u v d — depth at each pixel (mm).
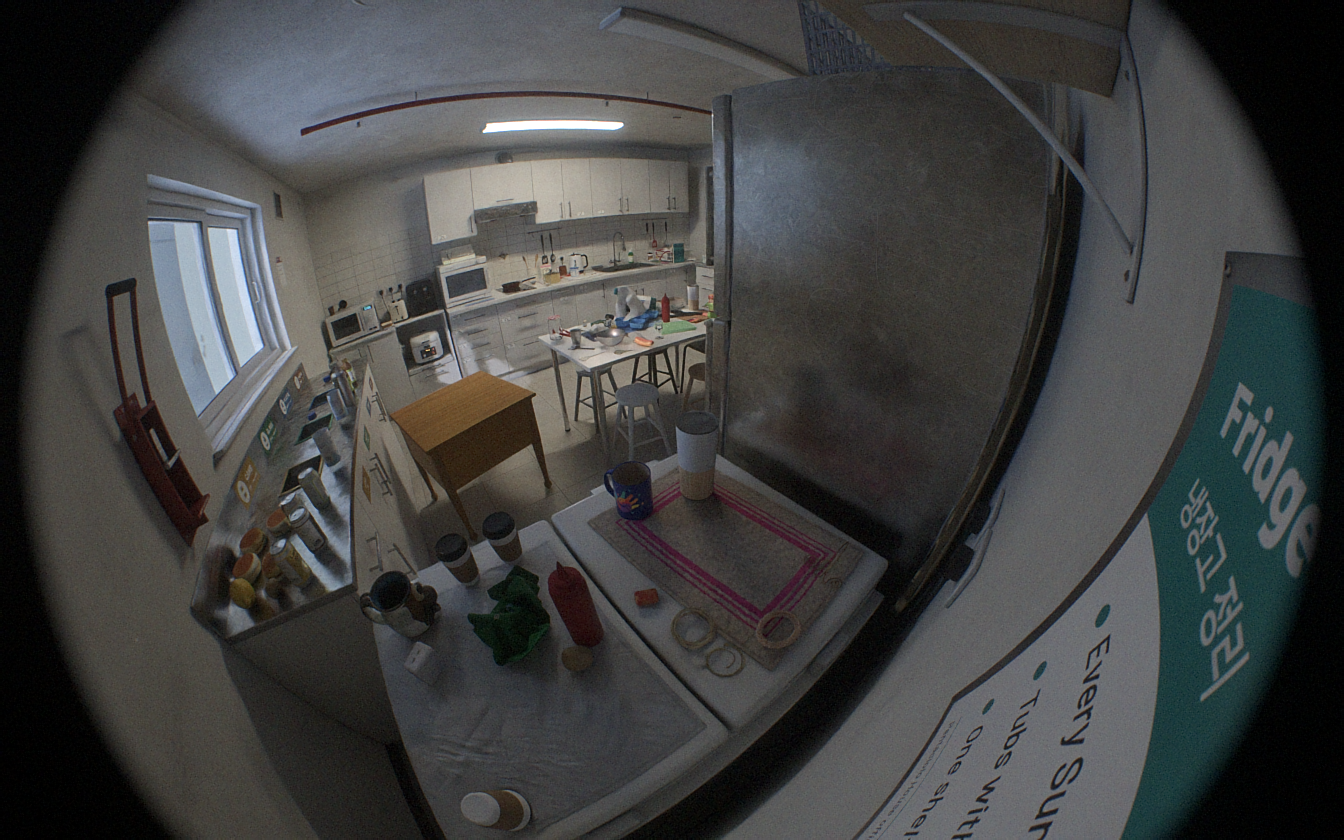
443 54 813
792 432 835
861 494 735
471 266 2966
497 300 3097
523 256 3479
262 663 437
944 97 311
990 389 456
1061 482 167
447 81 1078
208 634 304
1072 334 268
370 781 547
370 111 966
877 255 531
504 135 2380
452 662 494
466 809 232
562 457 2498
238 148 576
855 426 695
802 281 669
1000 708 75
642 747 403
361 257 2526
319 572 601
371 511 1030
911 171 418
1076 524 113
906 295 520
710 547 726
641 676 504
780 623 571
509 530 642
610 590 651
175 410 409
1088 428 144
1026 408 559
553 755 383
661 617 599
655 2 737
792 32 905
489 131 2037
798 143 538
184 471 383
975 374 470
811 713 1078
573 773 362
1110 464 95
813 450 803
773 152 584
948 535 1198
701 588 644
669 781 366
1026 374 850
